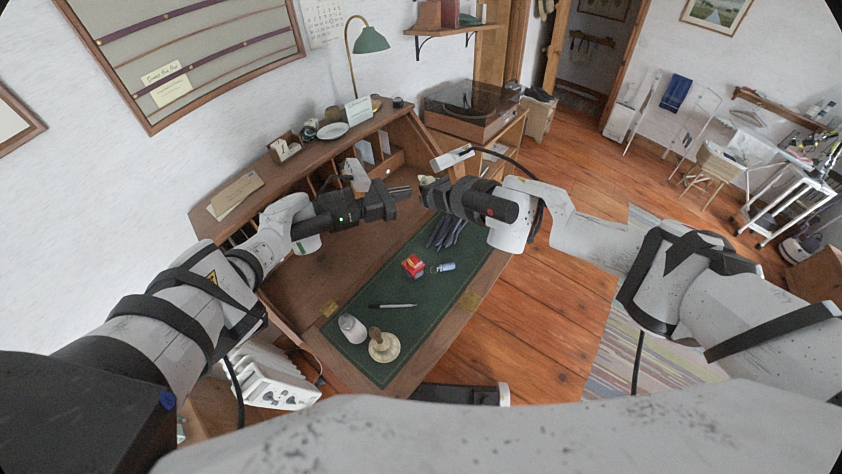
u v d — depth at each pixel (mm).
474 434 54
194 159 553
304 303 701
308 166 646
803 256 1156
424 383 1048
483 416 62
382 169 982
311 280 749
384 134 931
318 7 581
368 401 68
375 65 900
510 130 1572
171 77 390
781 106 1104
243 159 688
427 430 56
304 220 454
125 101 332
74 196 321
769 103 1161
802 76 916
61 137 263
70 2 179
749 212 1471
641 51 1847
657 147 2375
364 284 733
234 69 505
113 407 53
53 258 311
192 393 664
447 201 498
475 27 941
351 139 718
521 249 396
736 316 118
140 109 371
